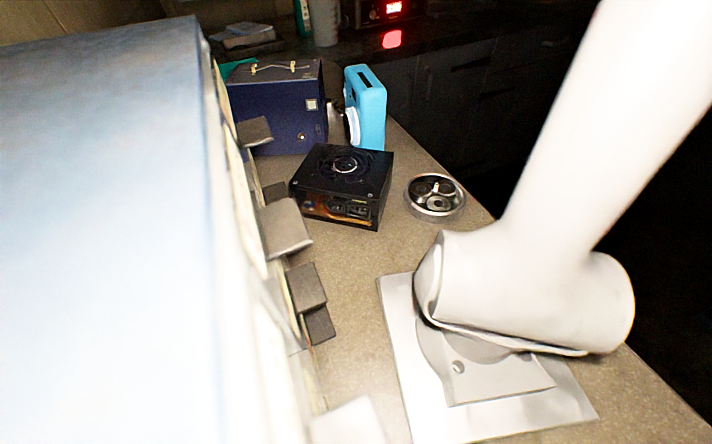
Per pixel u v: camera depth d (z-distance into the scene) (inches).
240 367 4.87
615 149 4.02
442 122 47.30
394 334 10.79
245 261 6.38
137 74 5.18
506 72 45.06
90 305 2.02
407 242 14.12
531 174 5.25
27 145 3.65
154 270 2.19
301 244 5.76
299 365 7.57
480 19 38.90
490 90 46.44
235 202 7.73
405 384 9.64
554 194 4.87
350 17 38.31
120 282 2.14
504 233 6.19
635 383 9.54
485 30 36.83
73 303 2.04
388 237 14.41
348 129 17.38
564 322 6.18
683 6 3.04
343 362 10.57
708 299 44.21
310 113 17.53
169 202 2.72
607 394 9.38
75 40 7.14
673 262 48.85
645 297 45.06
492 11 41.19
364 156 15.07
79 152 3.45
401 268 13.14
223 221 7.27
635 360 10.00
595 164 4.25
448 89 42.93
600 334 6.09
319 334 10.34
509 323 6.54
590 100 4.00
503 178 66.08
